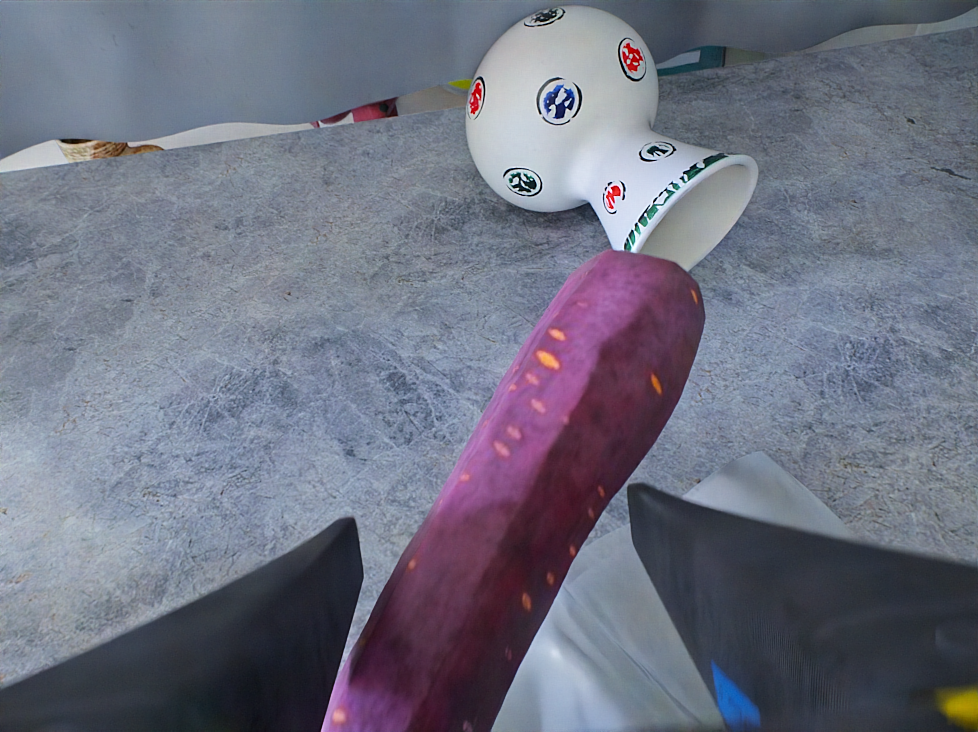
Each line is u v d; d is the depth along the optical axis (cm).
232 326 37.5
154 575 28.9
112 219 44.1
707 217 36.4
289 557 10.4
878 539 27.6
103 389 35.4
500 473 12.0
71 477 32.2
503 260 39.1
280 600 8.5
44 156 109.3
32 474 32.5
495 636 10.7
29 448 33.4
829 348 33.6
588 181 34.9
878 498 28.7
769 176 42.0
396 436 32.3
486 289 37.8
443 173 44.6
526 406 12.7
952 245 37.3
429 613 10.7
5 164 109.5
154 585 28.6
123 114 47.8
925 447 30.0
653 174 31.6
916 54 48.9
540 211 39.1
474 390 33.6
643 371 12.9
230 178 45.9
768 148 43.7
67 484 32.0
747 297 36.0
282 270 40.0
